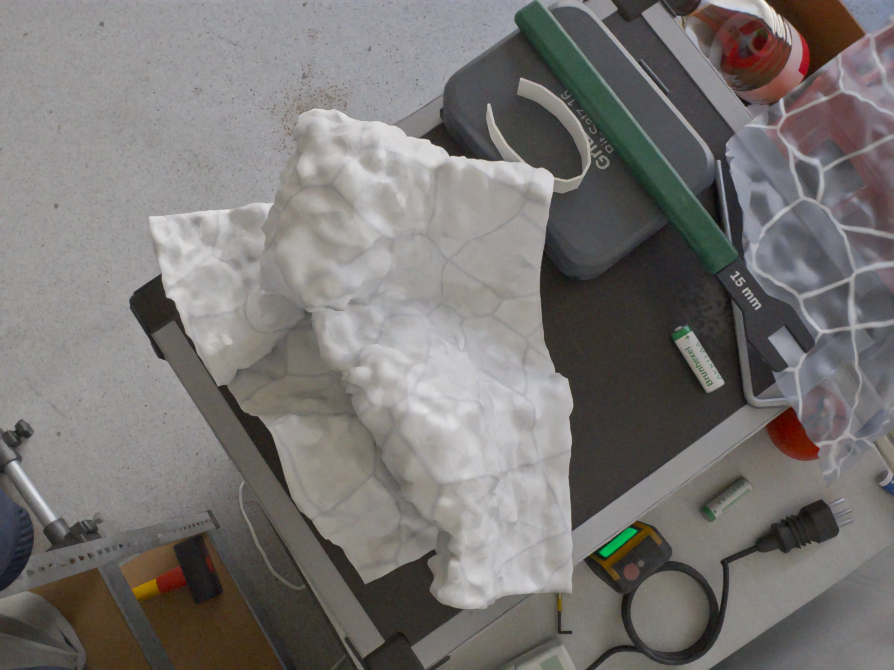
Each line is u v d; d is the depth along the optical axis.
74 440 1.522
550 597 0.673
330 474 0.496
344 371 0.477
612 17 0.588
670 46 0.584
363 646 0.523
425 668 0.522
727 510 0.684
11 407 1.531
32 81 1.627
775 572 0.676
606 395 0.549
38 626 0.897
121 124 1.614
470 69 0.532
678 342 0.543
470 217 0.494
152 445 1.522
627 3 0.587
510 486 0.512
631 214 0.518
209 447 1.521
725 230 0.559
